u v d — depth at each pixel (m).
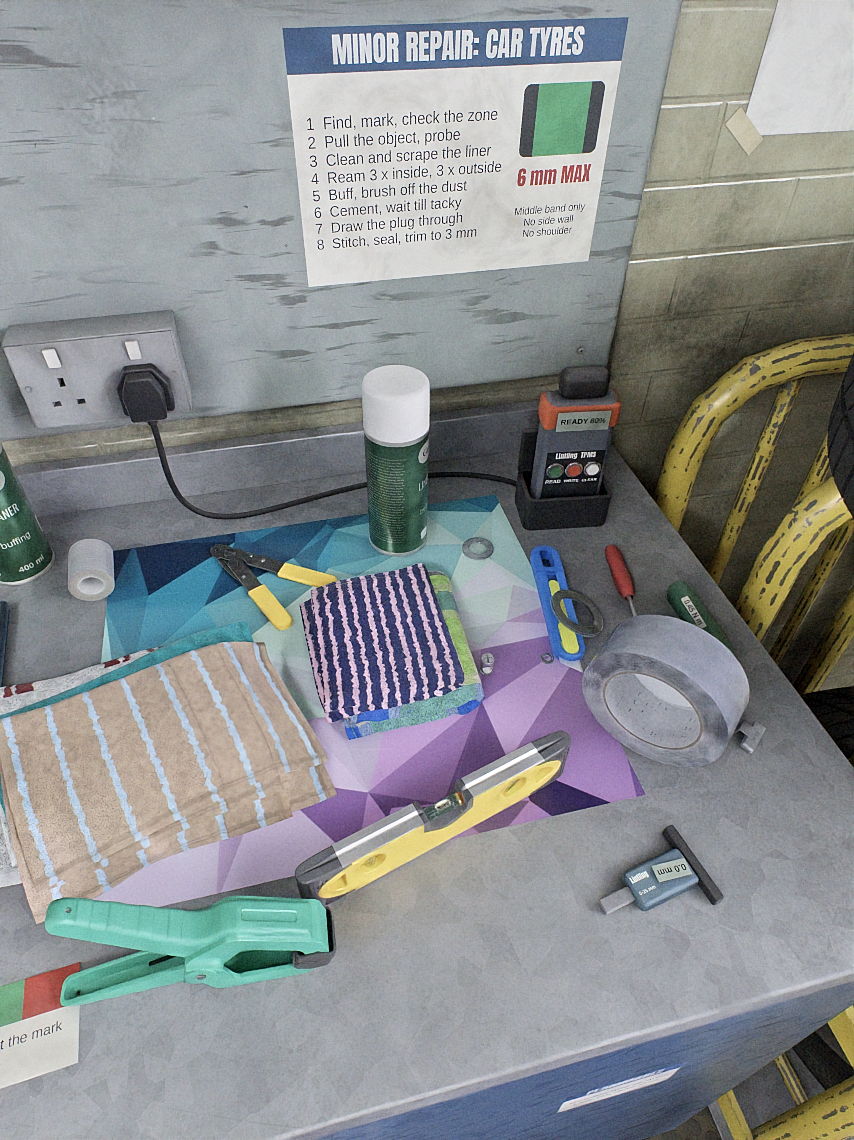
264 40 0.580
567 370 0.704
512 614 0.720
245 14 0.566
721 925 0.510
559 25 0.620
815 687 1.480
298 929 0.444
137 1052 0.454
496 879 0.533
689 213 0.783
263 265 0.699
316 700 0.645
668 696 0.617
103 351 0.677
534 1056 0.454
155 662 0.614
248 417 0.827
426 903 0.520
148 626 0.707
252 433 0.842
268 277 0.708
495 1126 0.627
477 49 0.618
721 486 1.092
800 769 0.599
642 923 0.511
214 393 0.778
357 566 0.769
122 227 0.648
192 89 0.591
